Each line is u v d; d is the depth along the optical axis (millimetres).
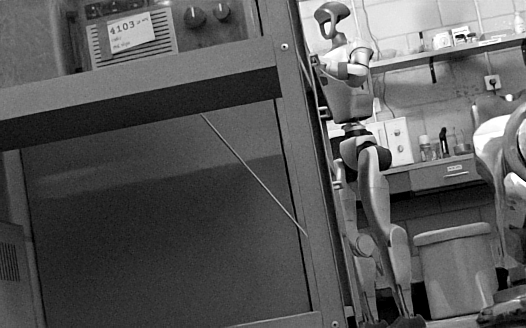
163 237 2105
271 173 2096
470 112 6242
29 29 1779
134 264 2105
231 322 2073
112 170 2130
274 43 1621
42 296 2130
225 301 2078
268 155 2100
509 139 2041
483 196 6310
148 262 2102
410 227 6336
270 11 1627
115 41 1747
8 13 1785
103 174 2131
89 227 2122
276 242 2080
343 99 4601
